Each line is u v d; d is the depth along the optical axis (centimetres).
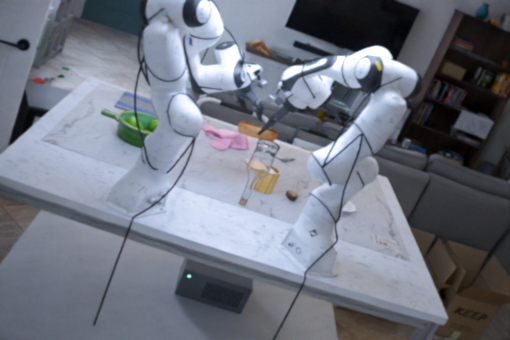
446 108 746.9
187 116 194.7
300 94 232.6
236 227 222.2
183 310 285.0
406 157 414.7
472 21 710.4
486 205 418.7
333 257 212.0
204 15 188.8
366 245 245.3
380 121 196.2
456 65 723.7
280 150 314.5
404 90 200.3
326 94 233.3
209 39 206.7
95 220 203.6
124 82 643.5
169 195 227.0
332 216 211.9
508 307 461.5
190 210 222.0
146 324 266.1
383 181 326.4
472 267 419.2
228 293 293.7
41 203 202.0
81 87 299.4
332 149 203.5
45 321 244.0
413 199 412.2
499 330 421.7
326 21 703.1
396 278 227.6
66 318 250.5
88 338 244.3
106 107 285.9
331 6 697.2
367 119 198.1
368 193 301.2
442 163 420.8
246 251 208.7
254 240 217.8
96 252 303.3
